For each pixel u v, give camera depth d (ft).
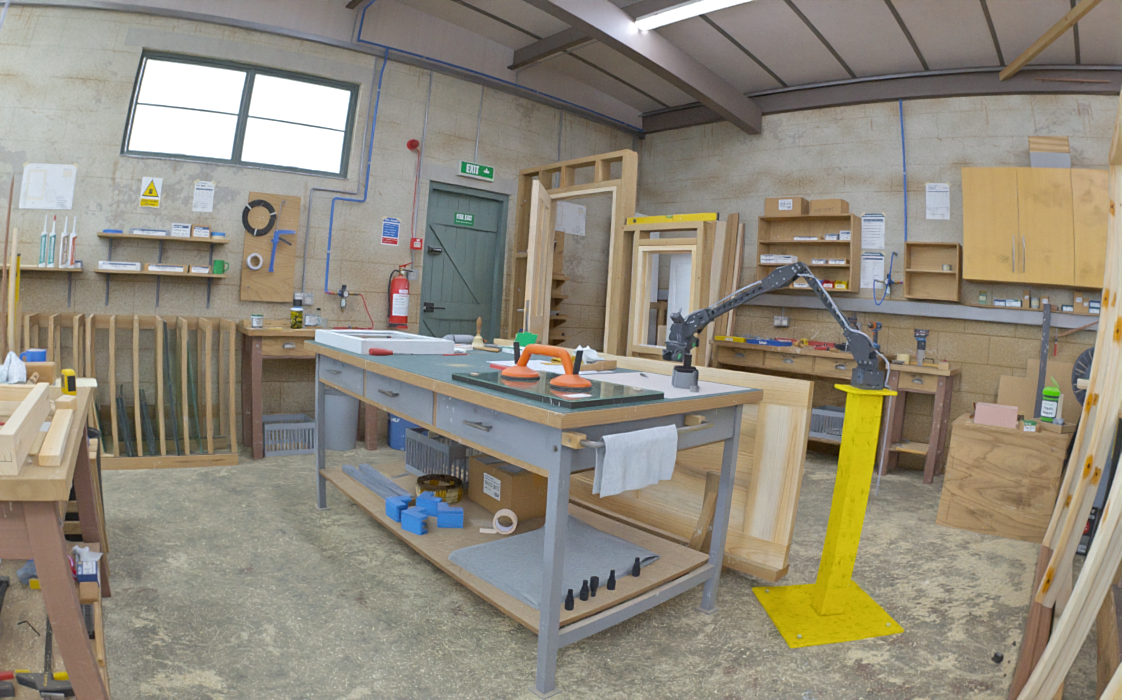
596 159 14.819
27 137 8.103
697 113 18.848
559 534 4.760
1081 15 6.970
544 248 15.870
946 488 9.146
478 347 9.601
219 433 11.876
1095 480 4.828
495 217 17.142
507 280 17.252
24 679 2.222
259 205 12.104
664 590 5.922
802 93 15.880
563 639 4.944
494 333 17.248
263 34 11.631
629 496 9.001
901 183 13.747
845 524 6.166
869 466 6.134
